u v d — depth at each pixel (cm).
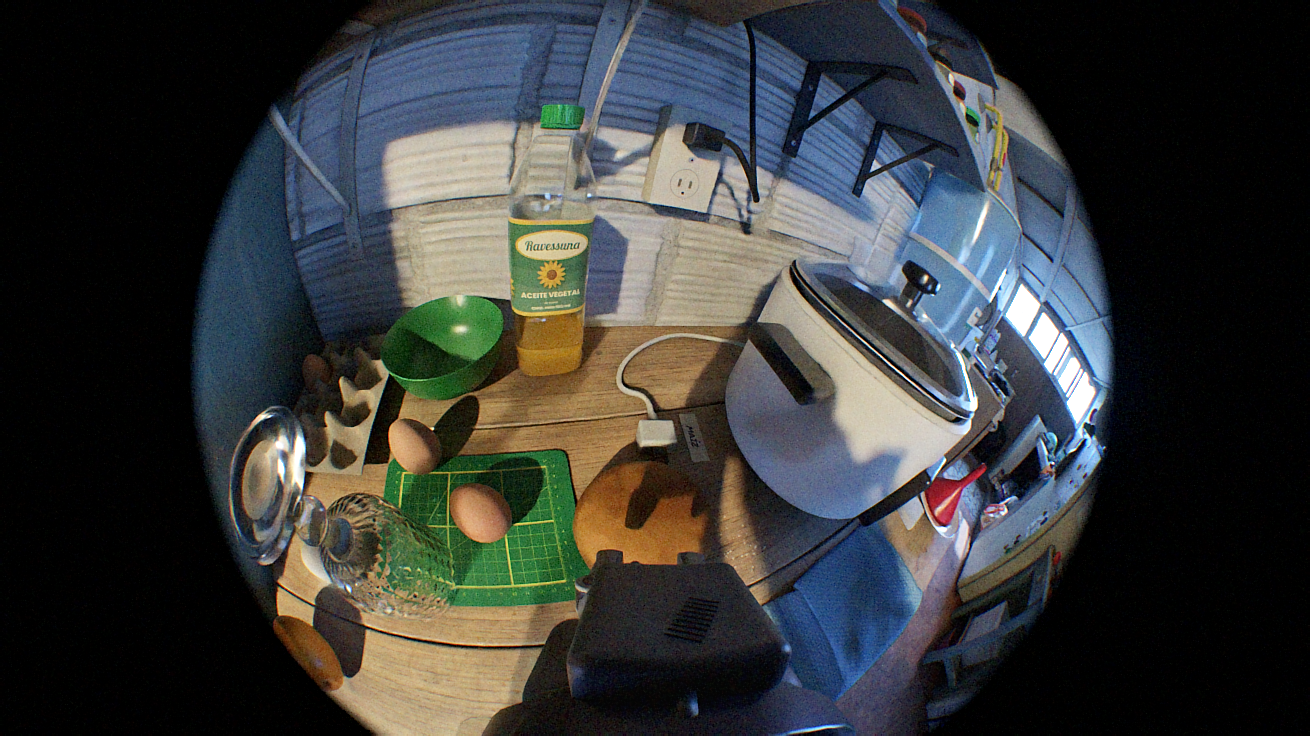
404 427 16.1
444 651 8.9
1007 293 119.2
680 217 33.0
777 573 19.3
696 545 17.0
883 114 20.7
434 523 16.0
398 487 16.7
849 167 31.2
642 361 36.3
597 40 14.3
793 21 10.2
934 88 7.2
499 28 9.9
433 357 27.3
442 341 28.5
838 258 45.8
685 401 32.8
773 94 22.0
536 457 23.3
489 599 13.4
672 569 5.1
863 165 30.5
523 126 19.8
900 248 47.5
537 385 29.7
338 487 13.6
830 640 13.2
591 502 18.2
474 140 18.5
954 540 95.6
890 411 13.3
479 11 7.0
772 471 21.9
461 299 28.3
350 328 24.8
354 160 12.2
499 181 22.9
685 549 16.6
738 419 25.5
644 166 26.8
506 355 31.9
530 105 18.3
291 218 10.1
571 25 12.3
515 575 15.5
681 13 13.3
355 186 14.3
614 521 17.0
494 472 21.1
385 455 18.3
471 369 21.8
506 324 35.4
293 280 14.0
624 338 39.1
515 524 18.4
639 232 32.7
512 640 11.7
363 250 19.6
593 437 26.7
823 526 23.2
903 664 40.1
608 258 33.8
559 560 17.3
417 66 9.0
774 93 22.0
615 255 33.8
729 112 23.5
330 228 15.8
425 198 20.3
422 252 24.4
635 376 34.1
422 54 8.2
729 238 36.6
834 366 15.8
